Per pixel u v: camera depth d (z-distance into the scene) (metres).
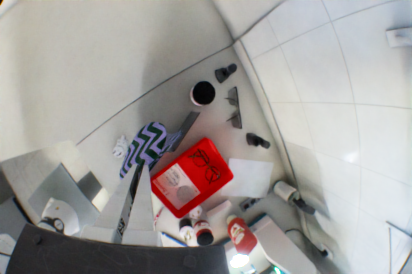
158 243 0.087
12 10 0.230
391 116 0.165
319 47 0.241
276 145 0.612
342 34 0.184
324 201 0.475
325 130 0.340
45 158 1.116
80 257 0.056
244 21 0.396
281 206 0.689
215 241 0.633
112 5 0.380
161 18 0.430
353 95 0.225
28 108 0.359
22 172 1.044
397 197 0.187
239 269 0.612
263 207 0.660
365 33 0.146
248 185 0.615
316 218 0.582
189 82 0.491
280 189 0.597
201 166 0.524
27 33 0.298
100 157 0.463
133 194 0.131
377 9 0.107
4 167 0.948
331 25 0.192
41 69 0.352
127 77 0.442
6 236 0.188
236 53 0.509
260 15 0.332
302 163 0.510
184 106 0.502
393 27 0.099
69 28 0.355
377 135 0.206
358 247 0.355
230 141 0.562
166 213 0.554
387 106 0.166
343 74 0.225
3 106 0.314
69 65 0.383
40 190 0.466
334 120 0.299
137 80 0.452
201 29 0.467
